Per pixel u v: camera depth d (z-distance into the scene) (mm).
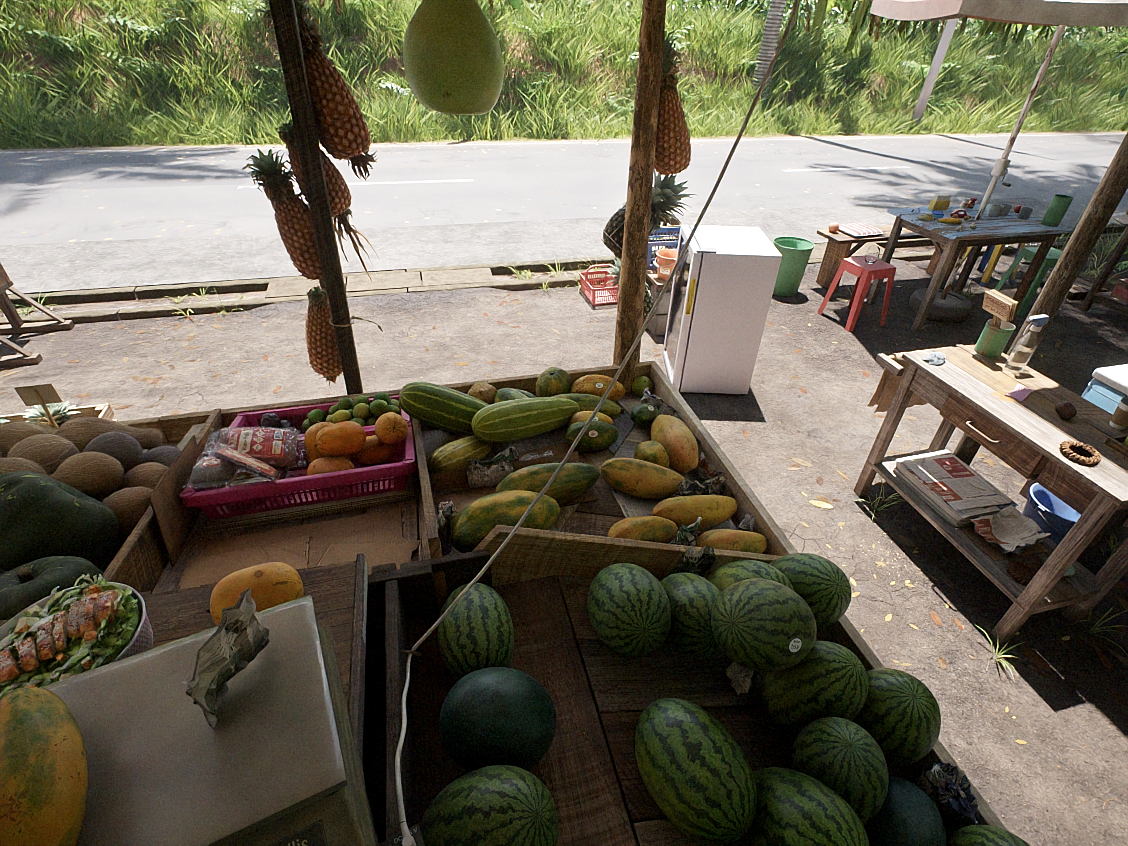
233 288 4382
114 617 762
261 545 1245
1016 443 1939
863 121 11484
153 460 1464
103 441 1377
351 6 10242
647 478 1435
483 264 4829
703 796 744
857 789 810
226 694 617
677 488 1465
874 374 3670
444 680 973
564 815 815
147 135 8632
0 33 8697
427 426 1896
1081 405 2053
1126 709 1907
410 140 9253
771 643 853
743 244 3038
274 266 4672
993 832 832
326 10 10236
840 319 4331
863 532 2532
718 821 735
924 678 1976
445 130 9524
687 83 11447
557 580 1170
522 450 1682
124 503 1260
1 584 932
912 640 2097
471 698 768
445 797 698
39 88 8999
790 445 3033
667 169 1735
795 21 12368
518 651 1021
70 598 781
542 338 3937
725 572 1144
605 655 1038
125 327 3888
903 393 2387
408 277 4567
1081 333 4257
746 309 3086
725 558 1281
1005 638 2084
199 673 559
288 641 670
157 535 1179
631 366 2061
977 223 3974
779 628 859
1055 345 4077
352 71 10240
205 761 562
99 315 3930
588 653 1028
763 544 1422
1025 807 1659
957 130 11935
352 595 886
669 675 1055
